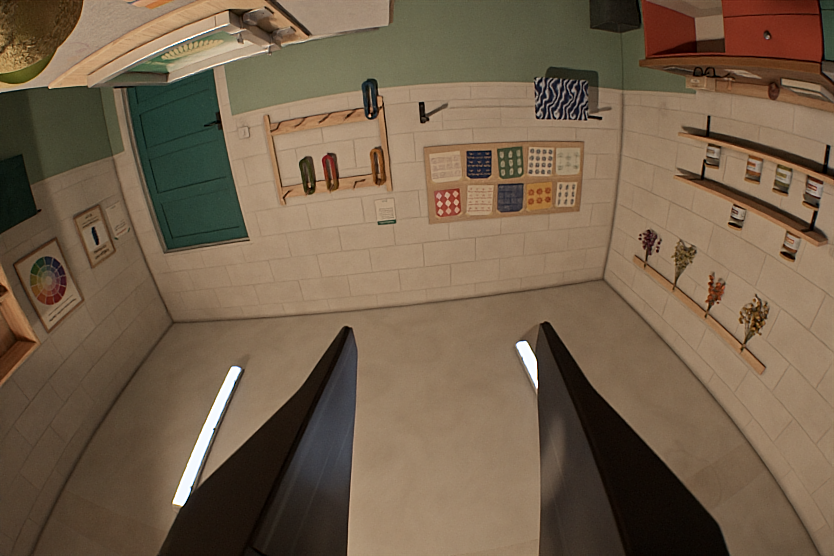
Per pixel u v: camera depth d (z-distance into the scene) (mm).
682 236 1794
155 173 2324
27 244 1225
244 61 1940
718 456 1086
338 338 95
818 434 568
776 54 516
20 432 885
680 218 1794
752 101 973
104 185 2029
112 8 282
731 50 728
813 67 366
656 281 2129
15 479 695
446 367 2196
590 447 53
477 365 2178
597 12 1671
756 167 1000
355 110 2166
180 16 417
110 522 981
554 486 69
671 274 1945
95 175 1910
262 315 2930
